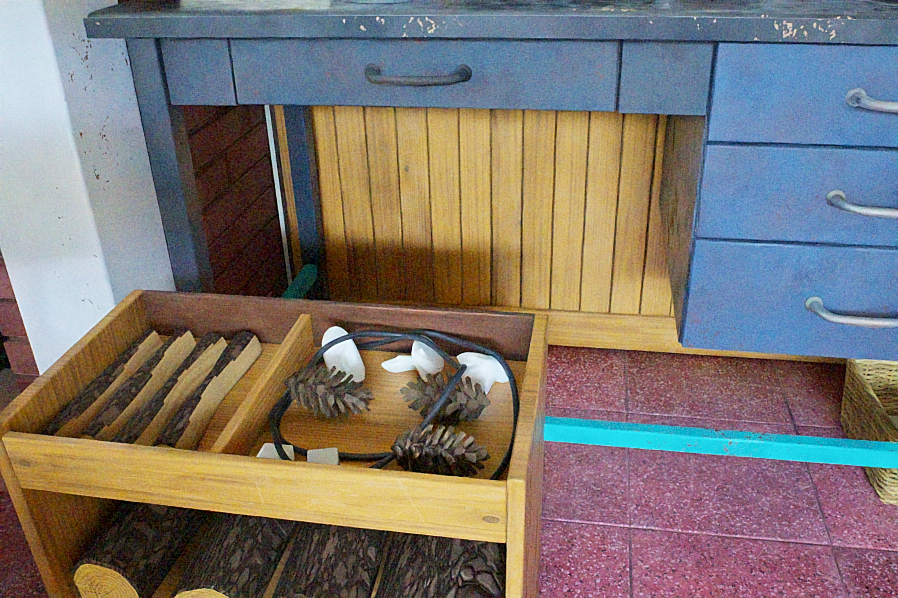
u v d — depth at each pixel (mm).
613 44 899
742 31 834
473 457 746
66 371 864
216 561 860
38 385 826
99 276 1103
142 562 869
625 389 1592
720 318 1024
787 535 1234
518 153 1563
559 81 929
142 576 863
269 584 940
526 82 936
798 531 1240
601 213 1592
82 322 1146
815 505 1289
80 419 843
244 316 994
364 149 1613
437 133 1572
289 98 995
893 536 1223
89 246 1082
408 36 896
